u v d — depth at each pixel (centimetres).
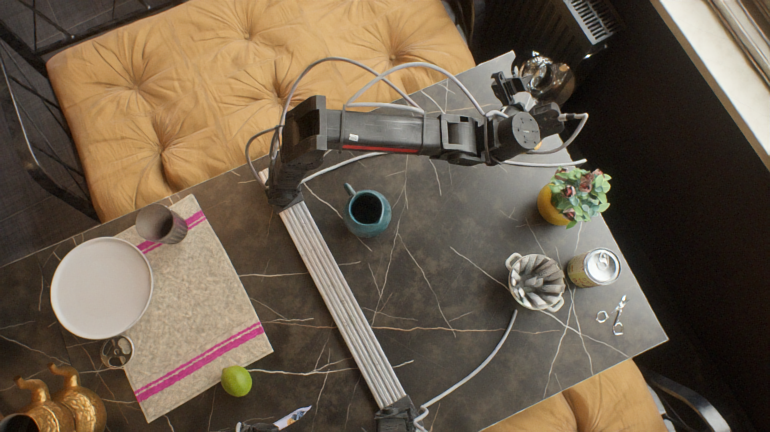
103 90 159.6
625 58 148.7
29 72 211.0
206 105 156.5
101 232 123.6
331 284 119.7
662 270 185.4
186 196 125.4
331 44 161.2
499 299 120.8
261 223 124.1
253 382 117.1
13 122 140.5
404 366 117.9
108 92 159.4
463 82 131.2
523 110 95.4
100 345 118.6
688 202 153.9
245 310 119.8
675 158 149.7
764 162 116.7
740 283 149.9
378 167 126.9
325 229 123.9
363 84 157.4
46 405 100.5
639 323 119.8
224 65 159.6
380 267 122.2
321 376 117.4
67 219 199.3
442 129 86.2
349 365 117.9
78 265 120.7
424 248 123.1
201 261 121.9
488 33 190.7
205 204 125.0
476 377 117.4
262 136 154.6
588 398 141.0
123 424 115.3
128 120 157.7
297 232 121.7
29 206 200.3
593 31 136.3
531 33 162.8
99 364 117.8
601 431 141.3
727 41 119.8
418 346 118.7
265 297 120.8
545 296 116.1
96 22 215.4
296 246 121.1
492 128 87.7
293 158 83.9
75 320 118.2
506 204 125.2
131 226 123.9
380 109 129.8
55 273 119.3
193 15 161.4
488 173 126.7
